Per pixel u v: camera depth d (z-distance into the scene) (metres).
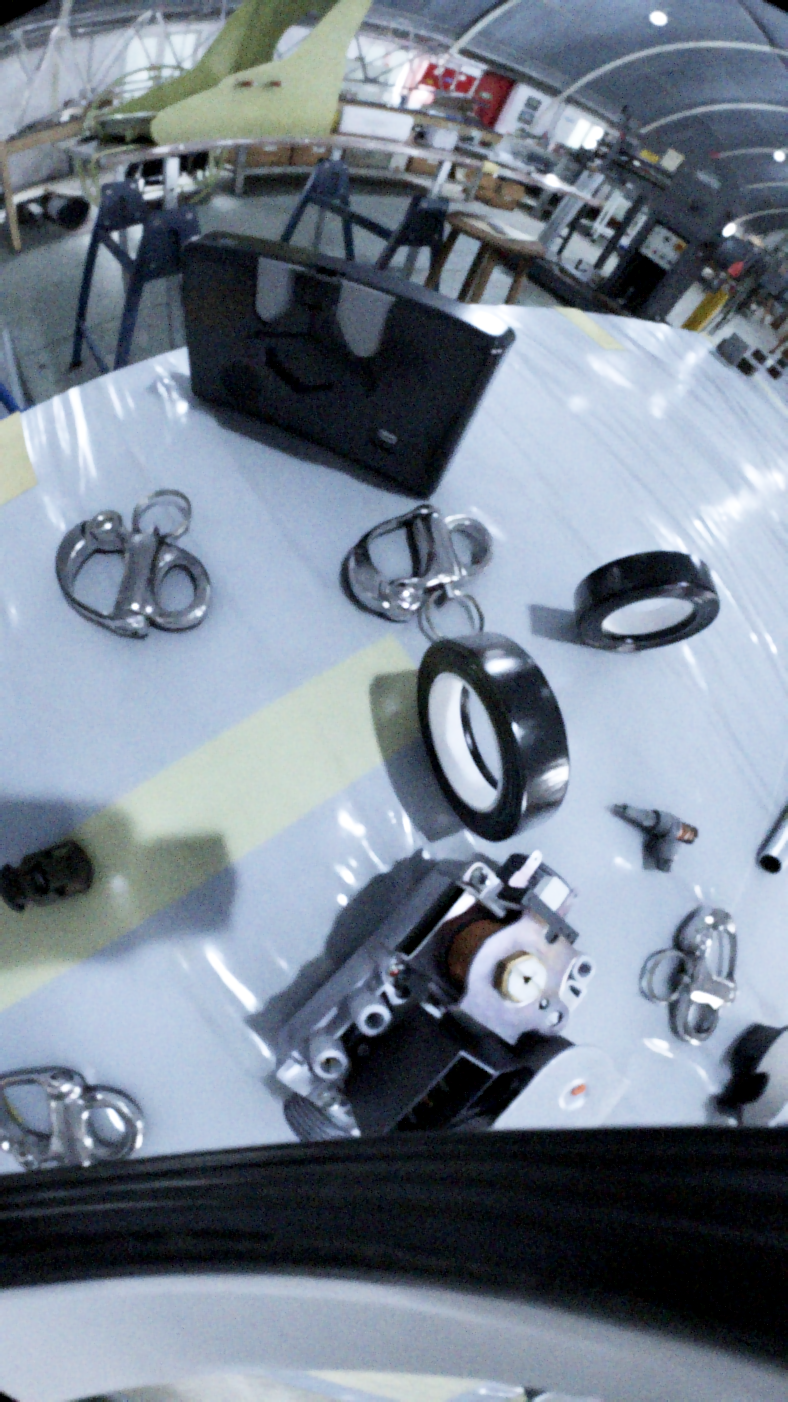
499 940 0.084
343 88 1.854
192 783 0.137
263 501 0.172
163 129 0.227
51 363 0.973
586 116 2.970
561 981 0.085
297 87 0.241
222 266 0.107
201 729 0.143
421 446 0.163
